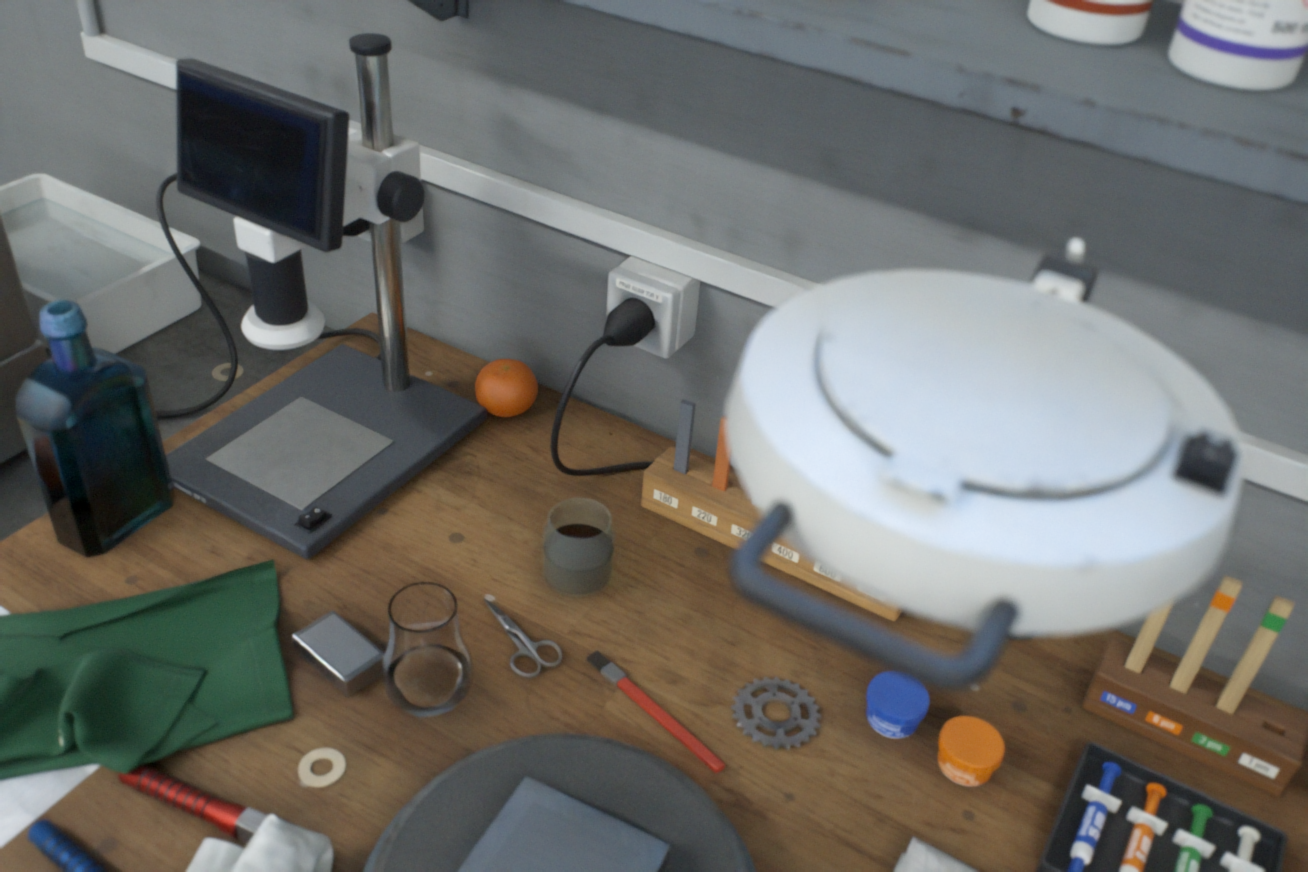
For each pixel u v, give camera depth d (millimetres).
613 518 1125
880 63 692
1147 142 635
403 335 1192
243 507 1074
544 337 1275
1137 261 894
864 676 990
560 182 1154
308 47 1244
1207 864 865
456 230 1264
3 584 1008
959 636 1033
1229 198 837
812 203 1017
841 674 990
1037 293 506
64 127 1554
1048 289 508
